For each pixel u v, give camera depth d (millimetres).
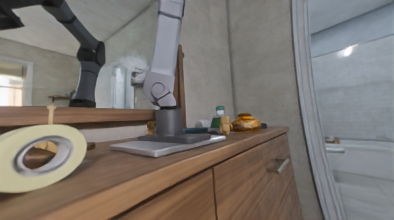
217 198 246
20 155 138
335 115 3168
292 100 1154
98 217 116
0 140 133
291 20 1191
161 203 166
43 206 109
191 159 196
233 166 300
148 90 309
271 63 1259
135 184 137
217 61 1298
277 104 1217
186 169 186
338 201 1042
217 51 1316
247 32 1407
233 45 1495
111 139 583
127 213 141
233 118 1418
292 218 588
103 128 568
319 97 3318
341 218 1006
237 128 553
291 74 1166
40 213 101
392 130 2801
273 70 1246
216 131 515
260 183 401
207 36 1212
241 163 330
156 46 332
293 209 623
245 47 1412
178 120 323
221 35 1408
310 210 1089
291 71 1167
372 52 2956
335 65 3205
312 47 3448
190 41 1031
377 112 2885
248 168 355
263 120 1280
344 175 2422
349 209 1603
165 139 291
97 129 554
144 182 143
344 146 2521
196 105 1002
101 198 118
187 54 990
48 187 143
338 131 3139
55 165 153
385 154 2318
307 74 1101
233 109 1441
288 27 1199
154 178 151
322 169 1041
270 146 518
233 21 1508
